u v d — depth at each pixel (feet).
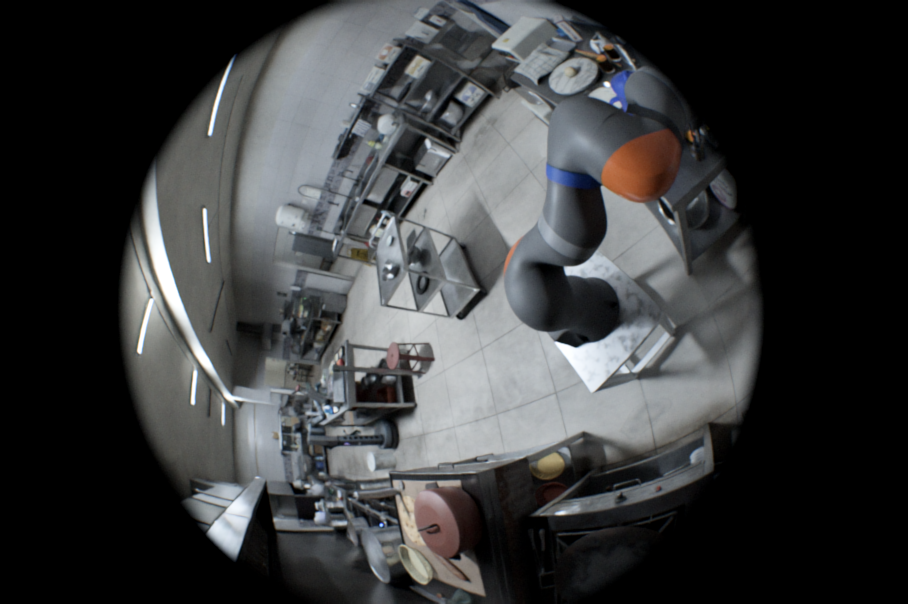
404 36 6.510
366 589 3.138
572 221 1.292
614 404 4.185
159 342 5.026
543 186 6.544
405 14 5.366
